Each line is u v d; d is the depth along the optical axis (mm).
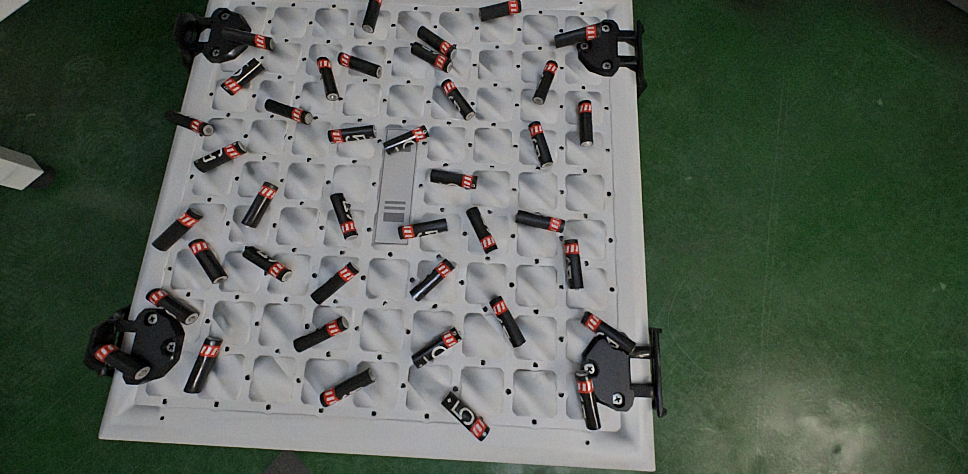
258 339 325
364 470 465
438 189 354
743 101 573
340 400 313
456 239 343
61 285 523
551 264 337
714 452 465
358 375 306
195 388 305
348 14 400
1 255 534
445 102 375
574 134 365
